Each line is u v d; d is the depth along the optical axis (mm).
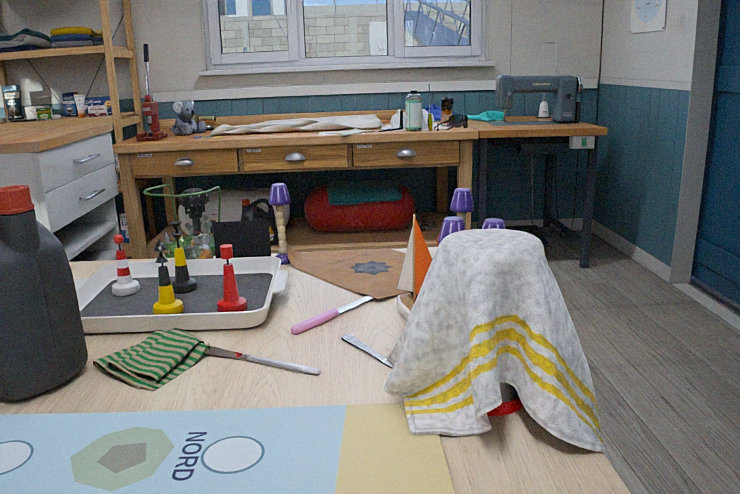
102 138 2781
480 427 668
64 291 783
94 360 837
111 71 3331
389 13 3774
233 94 3827
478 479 595
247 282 1157
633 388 2154
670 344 2474
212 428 686
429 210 4120
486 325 626
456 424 678
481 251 649
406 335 778
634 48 3400
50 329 762
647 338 2539
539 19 3776
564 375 646
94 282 1132
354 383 789
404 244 3370
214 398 761
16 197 710
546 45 3825
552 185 3980
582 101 3935
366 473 602
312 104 3884
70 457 634
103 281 1169
